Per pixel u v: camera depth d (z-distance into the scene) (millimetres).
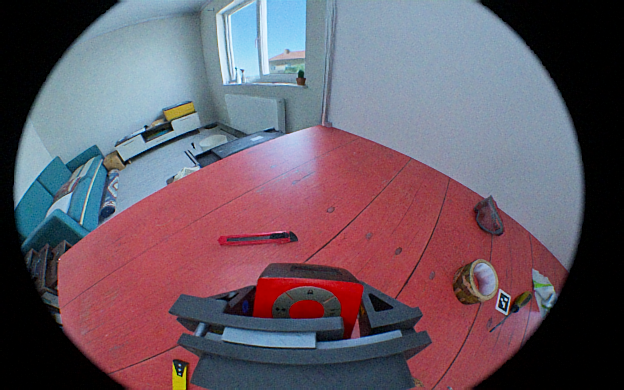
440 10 136
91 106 1087
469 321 147
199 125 2487
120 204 1286
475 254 258
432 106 401
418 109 444
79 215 703
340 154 564
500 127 258
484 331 114
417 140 517
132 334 127
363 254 293
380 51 384
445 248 284
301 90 1284
